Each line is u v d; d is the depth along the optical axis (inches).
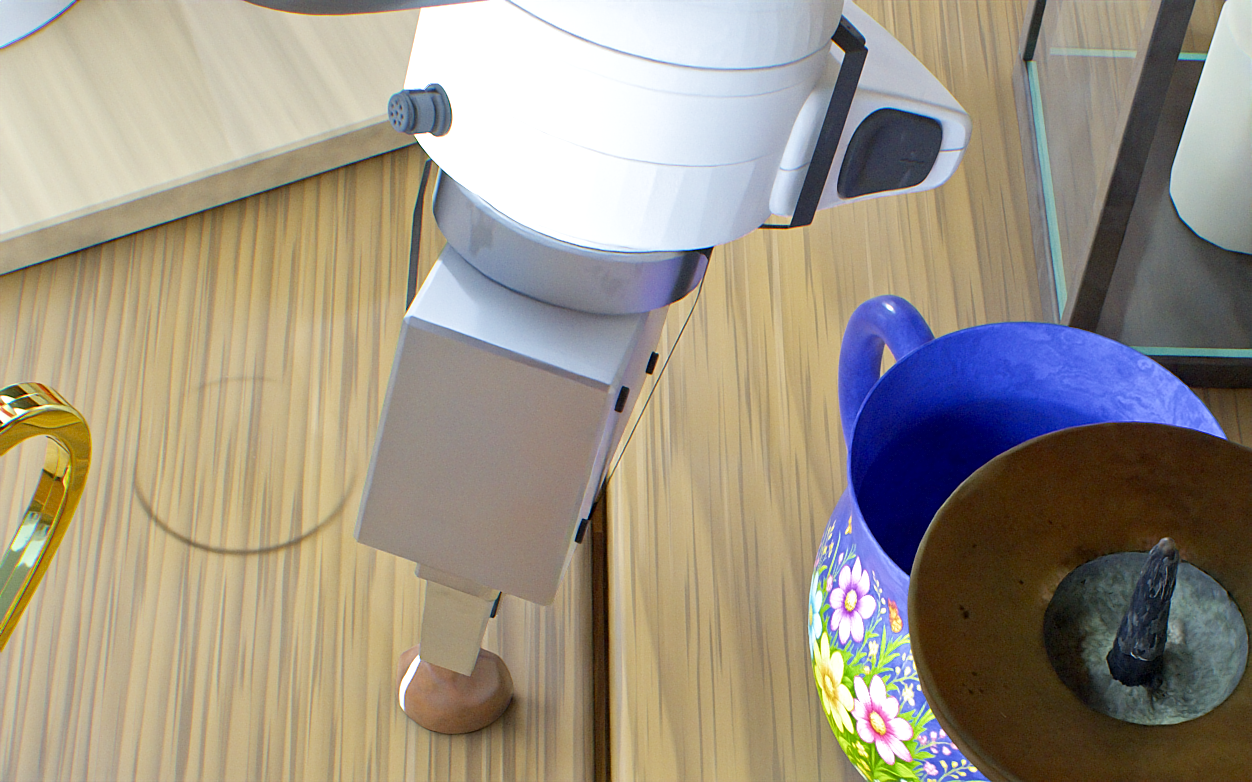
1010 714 16.72
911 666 24.78
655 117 21.60
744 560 29.52
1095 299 29.95
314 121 31.34
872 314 26.69
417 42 22.65
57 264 30.65
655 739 28.18
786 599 29.30
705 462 30.17
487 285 23.26
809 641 26.62
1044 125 32.16
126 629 28.19
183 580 28.59
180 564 28.69
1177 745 16.79
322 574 28.82
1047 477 17.66
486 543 23.92
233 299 30.66
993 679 16.87
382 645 28.43
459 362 22.74
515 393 22.85
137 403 29.75
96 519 28.88
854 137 23.52
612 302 23.37
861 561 24.83
